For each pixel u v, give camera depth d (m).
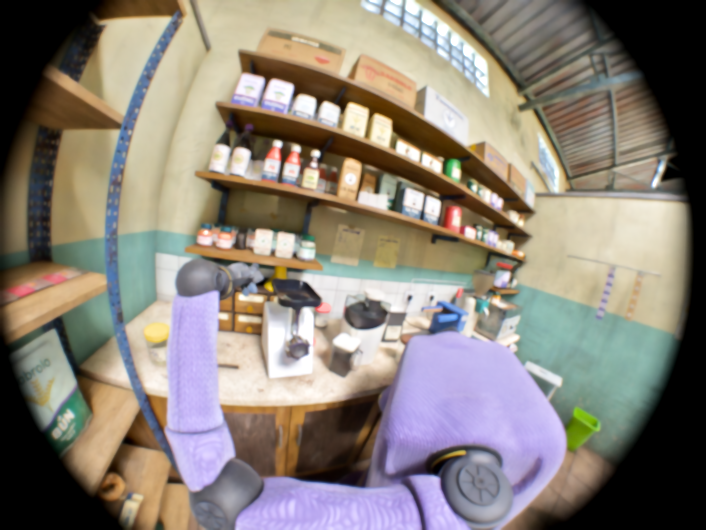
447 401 0.247
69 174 0.205
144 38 0.240
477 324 1.189
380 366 0.740
